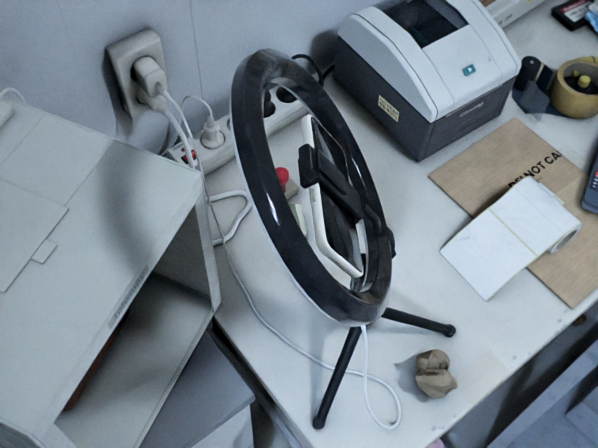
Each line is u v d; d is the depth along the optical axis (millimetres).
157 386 870
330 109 679
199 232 754
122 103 959
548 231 951
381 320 933
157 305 933
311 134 610
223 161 1065
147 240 646
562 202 1044
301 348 908
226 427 909
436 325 896
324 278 511
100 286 618
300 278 503
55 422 842
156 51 900
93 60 882
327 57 1221
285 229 489
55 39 821
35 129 718
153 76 875
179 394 870
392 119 1082
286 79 616
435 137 1048
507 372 895
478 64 1019
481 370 896
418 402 871
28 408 555
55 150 703
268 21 1049
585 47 1243
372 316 578
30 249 635
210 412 858
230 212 1026
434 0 1127
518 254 949
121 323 897
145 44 882
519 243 955
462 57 1014
